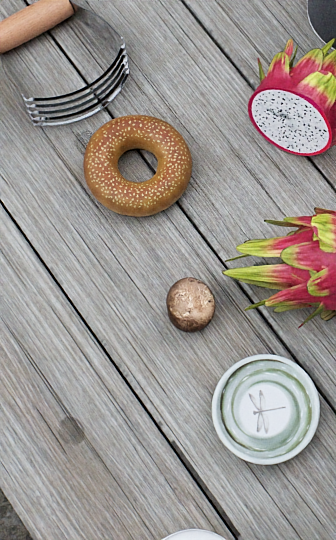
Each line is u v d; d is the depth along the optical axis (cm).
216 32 105.4
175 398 89.8
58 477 85.8
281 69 95.0
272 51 105.4
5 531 154.9
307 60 95.9
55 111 96.3
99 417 88.2
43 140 97.9
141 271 94.0
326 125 95.2
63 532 84.1
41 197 95.6
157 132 96.2
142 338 91.5
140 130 96.1
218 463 88.1
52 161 97.2
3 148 97.0
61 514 84.7
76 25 103.4
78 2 104.5
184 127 100.5
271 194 98.9
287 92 94.0
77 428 87.6
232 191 98.5
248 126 101.5
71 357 90.0
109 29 99.6
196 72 103.2
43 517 84.4
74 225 94.9
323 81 93.6
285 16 107.3
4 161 96.5
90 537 84.3
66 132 98.6
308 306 92.6
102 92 97.6
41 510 84.6
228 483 87.5
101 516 85.0
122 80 99.9
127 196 93.4
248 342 92.7
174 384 90.3
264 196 98.7
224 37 105.3
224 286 94.6
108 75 101.6
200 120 101.1
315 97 93.4
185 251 95.4
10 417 87.2
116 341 91.1
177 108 101.2
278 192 99.1
